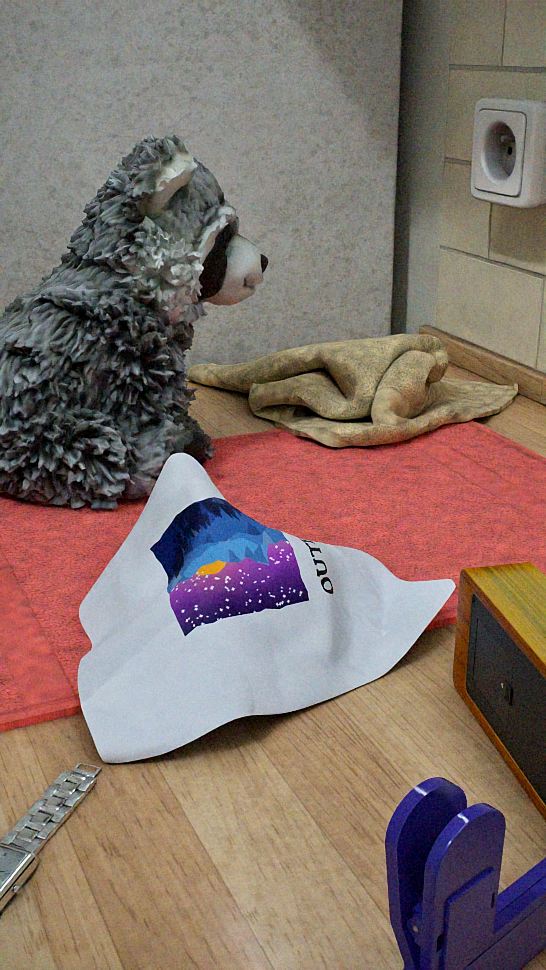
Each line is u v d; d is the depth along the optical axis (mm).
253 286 689
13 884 357
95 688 452
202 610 455
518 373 872
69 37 808
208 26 847
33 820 391
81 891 361
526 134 764
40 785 414
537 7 789
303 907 355
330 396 801
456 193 921
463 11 871
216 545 474
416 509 649
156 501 513
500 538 611
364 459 728
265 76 880
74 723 452
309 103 903
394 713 458
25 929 346
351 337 997
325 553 505
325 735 444
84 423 632
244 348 956
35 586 557
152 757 430
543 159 769
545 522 632
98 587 516
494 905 305
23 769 423
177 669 443
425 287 1006
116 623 497
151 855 378
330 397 799
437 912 284
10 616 528
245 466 716
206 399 865
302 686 461
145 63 837
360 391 770
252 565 473
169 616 460
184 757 430
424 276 1005
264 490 677
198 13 841
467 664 460
